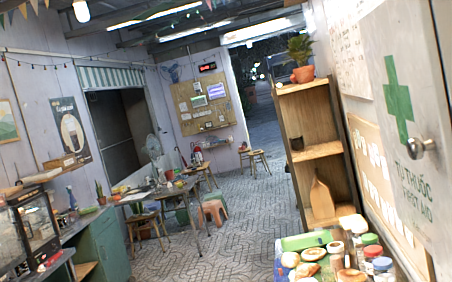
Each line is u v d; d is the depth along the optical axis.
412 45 0.457
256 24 7.484
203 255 4.237
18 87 3.714
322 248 1.795
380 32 0.576
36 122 3.866
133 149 8.418
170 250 4.623
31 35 4.105
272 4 5.914
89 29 4.728
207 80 8.046
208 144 8.097
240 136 8.147
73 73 4.787
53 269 2.624
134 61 6.973
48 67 4.287
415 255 1.186
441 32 0.414
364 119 1.545
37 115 3.907
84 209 3.777
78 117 4.663
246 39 7.852
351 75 1.567
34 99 3.917
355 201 2.108
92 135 4.898
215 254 4.184
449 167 0.433
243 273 3.605
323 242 1.903
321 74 2.695
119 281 3.777
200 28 6.089
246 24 7.507
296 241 1.989
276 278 1.671
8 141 3.396
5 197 2.663
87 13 3.134
